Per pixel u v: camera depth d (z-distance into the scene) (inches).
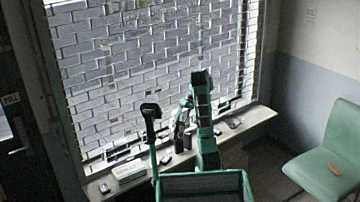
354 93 95.14
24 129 74.35
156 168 61.73
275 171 119.79
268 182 115.02
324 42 98.10
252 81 115.65
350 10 87.09
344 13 88.98
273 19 108.04
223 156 106.36
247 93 120.23
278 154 128.27
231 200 65.85
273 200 107.49
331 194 83.90
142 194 92.85
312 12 97.79
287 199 106.04
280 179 115.96
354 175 89.66
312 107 110.95
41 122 74.57
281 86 120.08
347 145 94.56
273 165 122.87
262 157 127.26
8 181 78.01
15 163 76.66
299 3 100.73
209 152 67.93
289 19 106.34
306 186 89.00
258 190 111.93
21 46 64.69
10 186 78.91
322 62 101.28
